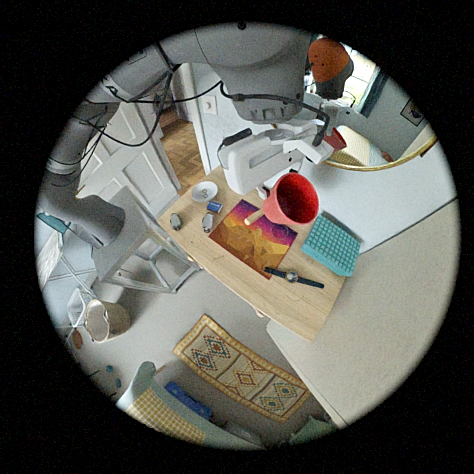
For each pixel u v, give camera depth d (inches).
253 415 29.92
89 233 16.83
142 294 49.72
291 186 12.06
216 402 32.46
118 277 22.60
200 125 21.08
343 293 19.14
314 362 13.13
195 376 37.31
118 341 38.89
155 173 51.41
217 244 20.58
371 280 14.22
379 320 9.09
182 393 31.73
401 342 5.36
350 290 17.77
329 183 16.68
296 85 3.93
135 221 22.69
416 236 9.19
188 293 51.59
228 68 3.09
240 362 41.01
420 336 4.19
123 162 35.34
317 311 16.84
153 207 60.92
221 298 51.45
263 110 5.15
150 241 59.86
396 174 9.11
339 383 7.54
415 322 5.23
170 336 43.73
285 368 39.81
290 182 11.49
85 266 42.03
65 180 9.17
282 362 41.01
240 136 6.33
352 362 8.38
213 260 19.62
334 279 18.63
